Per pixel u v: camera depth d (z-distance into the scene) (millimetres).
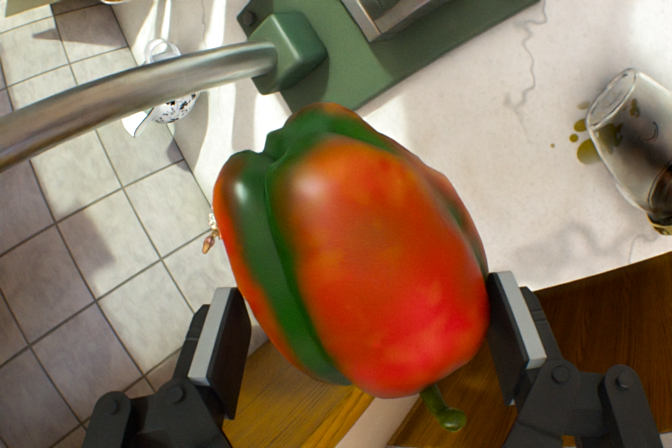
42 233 378
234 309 120
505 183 295
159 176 502
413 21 258
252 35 306
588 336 576
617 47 195
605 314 591
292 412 312
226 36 392
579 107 233
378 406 655
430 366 101
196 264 507
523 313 103
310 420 286
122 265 439
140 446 88
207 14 393
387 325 97
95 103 191
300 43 294
